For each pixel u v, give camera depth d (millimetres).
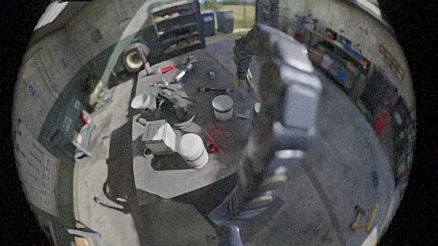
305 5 2911
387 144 759
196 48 3343
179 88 828
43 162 477
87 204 978
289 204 961
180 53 3272
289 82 101
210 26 3858
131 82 2748
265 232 837
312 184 1021
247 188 157
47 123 748
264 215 475
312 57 2396
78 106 1369
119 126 1852
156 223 966
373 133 1078
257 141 130
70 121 1134
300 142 112
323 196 897
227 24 3980
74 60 1567
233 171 471
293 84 101
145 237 848
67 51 1196
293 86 100
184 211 1054
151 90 867
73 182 1077
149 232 893
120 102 2288
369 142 1028
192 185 452
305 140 113
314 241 604
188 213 1040
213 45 3465
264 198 160
